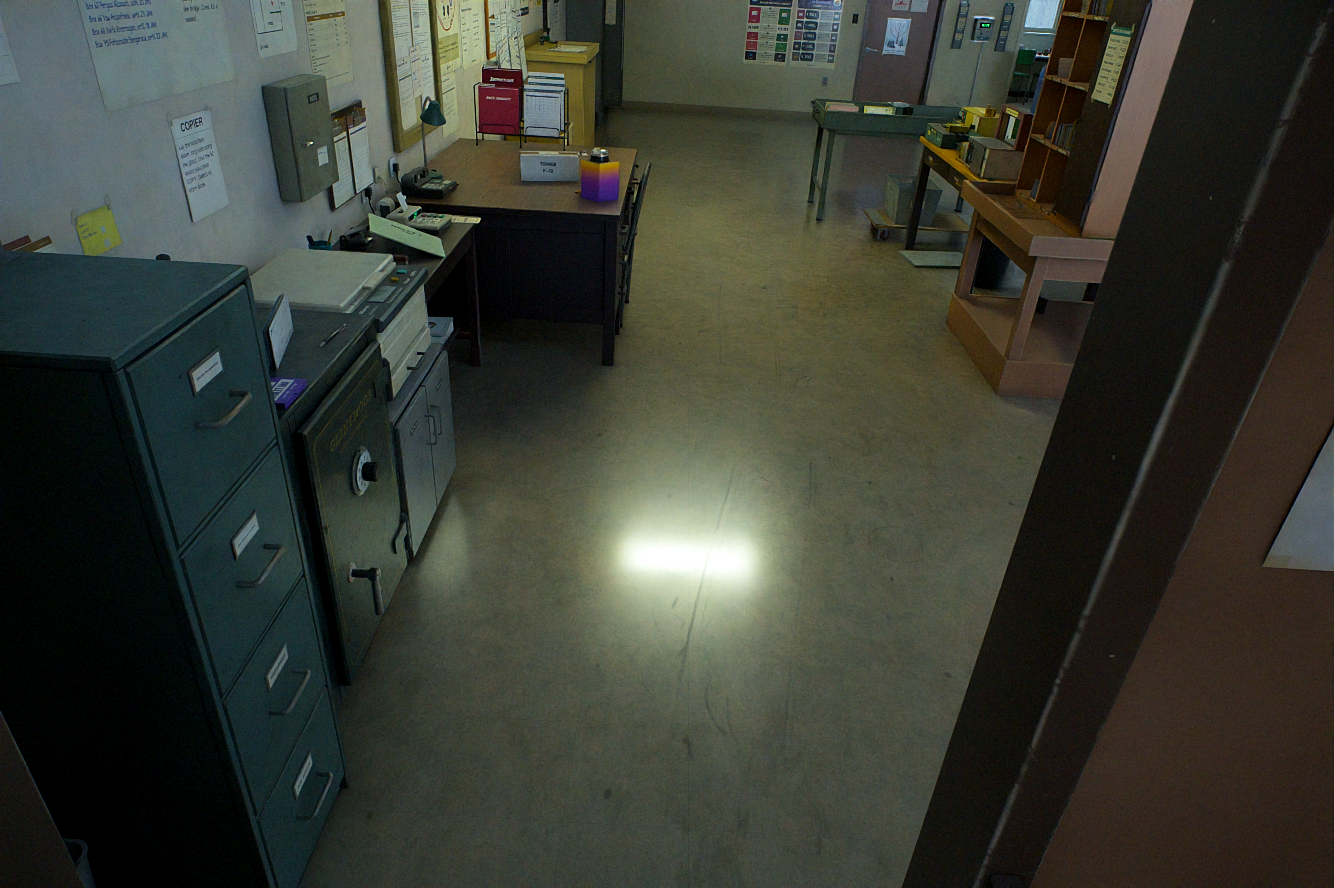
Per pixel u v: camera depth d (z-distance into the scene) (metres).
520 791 2.097
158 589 1.283
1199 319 0.480
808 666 2.528
